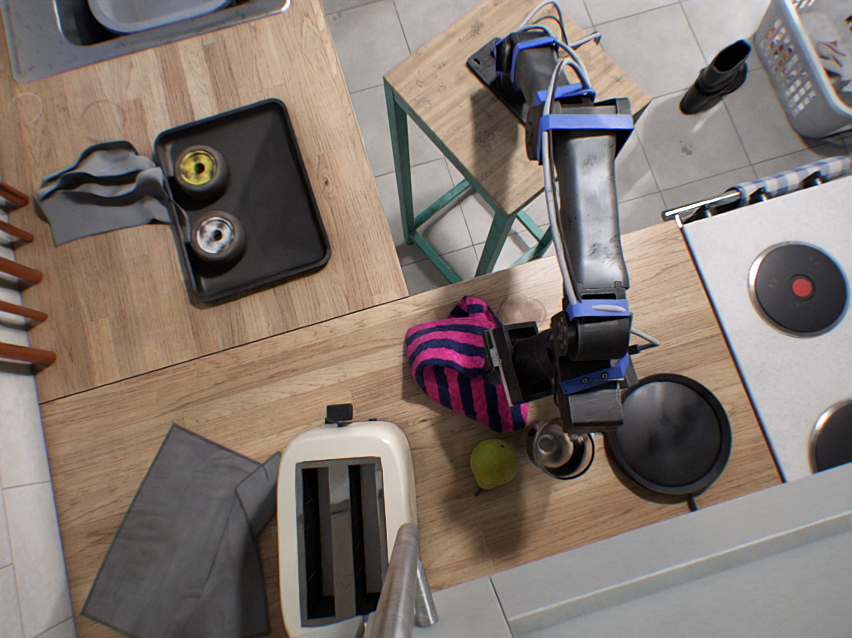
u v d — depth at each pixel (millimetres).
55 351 888
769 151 1900
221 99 965
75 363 884
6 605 705
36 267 915
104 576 823
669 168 1895
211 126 947
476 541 825
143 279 908
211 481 846
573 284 536
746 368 863
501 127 949
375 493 724
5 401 804
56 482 851
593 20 2004
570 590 253
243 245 885
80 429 865
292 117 957
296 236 916
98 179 933
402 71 972
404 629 148
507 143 943
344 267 906
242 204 927
